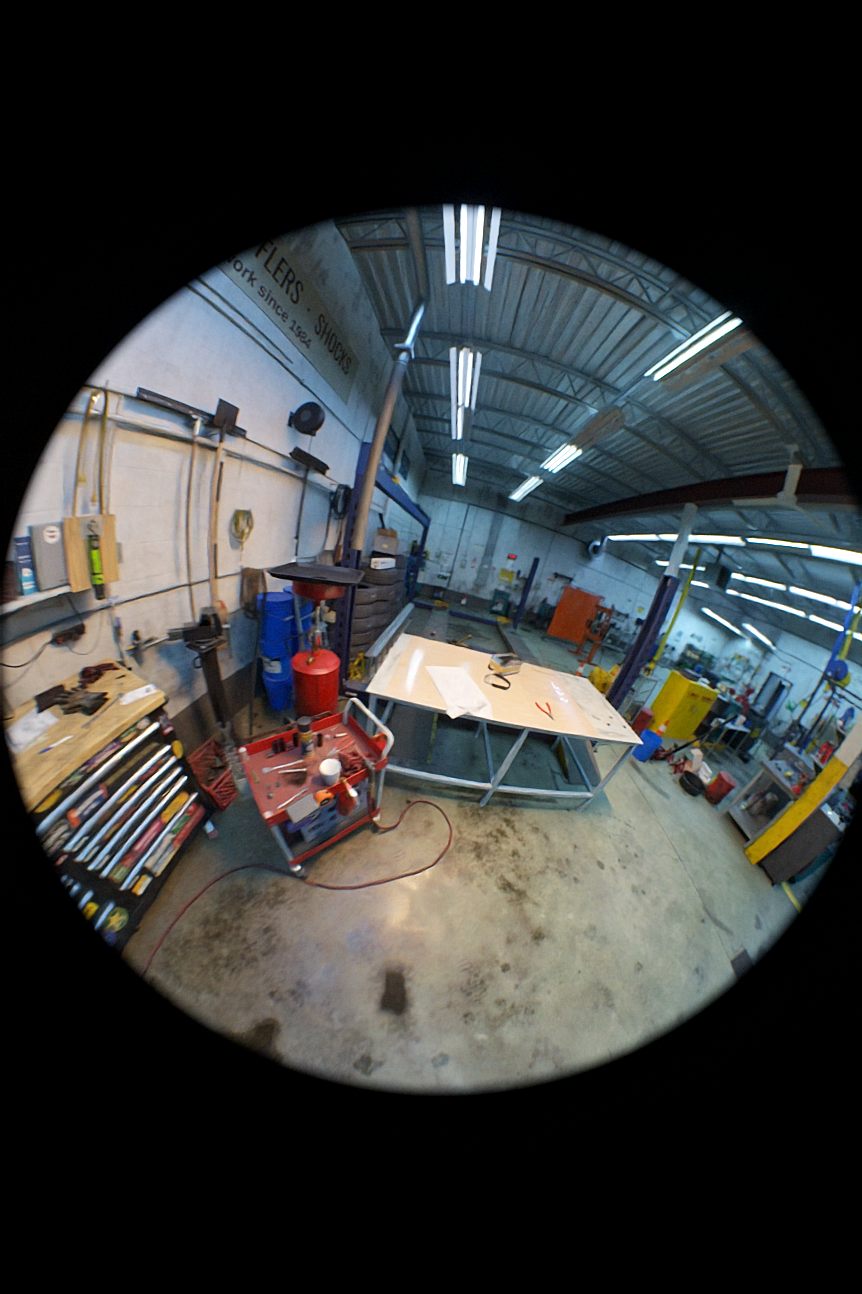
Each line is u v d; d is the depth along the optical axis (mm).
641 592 8189
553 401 2628
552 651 6225
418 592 8435
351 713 2391
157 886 455
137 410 373
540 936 863
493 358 2054
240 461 1177
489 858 1345
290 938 647
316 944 666
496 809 1737
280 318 687
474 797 1814
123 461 447
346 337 1349
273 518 1773
